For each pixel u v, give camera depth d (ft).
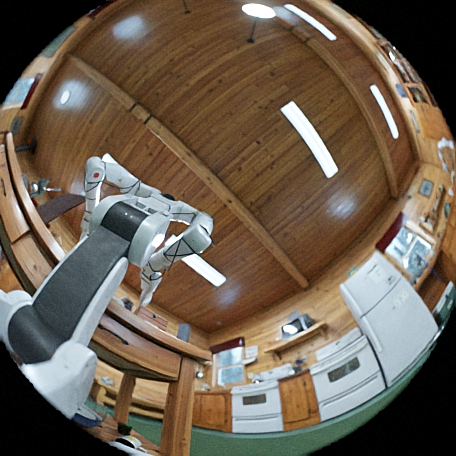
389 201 6.652
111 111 5.214
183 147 5.669
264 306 10.227
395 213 5.844
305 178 6.602
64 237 7.025
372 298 3.451
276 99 5.187
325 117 5.266
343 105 4.776
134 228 1.204
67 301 0.528
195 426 2.886
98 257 0.897
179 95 5.189
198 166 5.983
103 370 3.784
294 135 5.825
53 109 4.143
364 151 5.663
